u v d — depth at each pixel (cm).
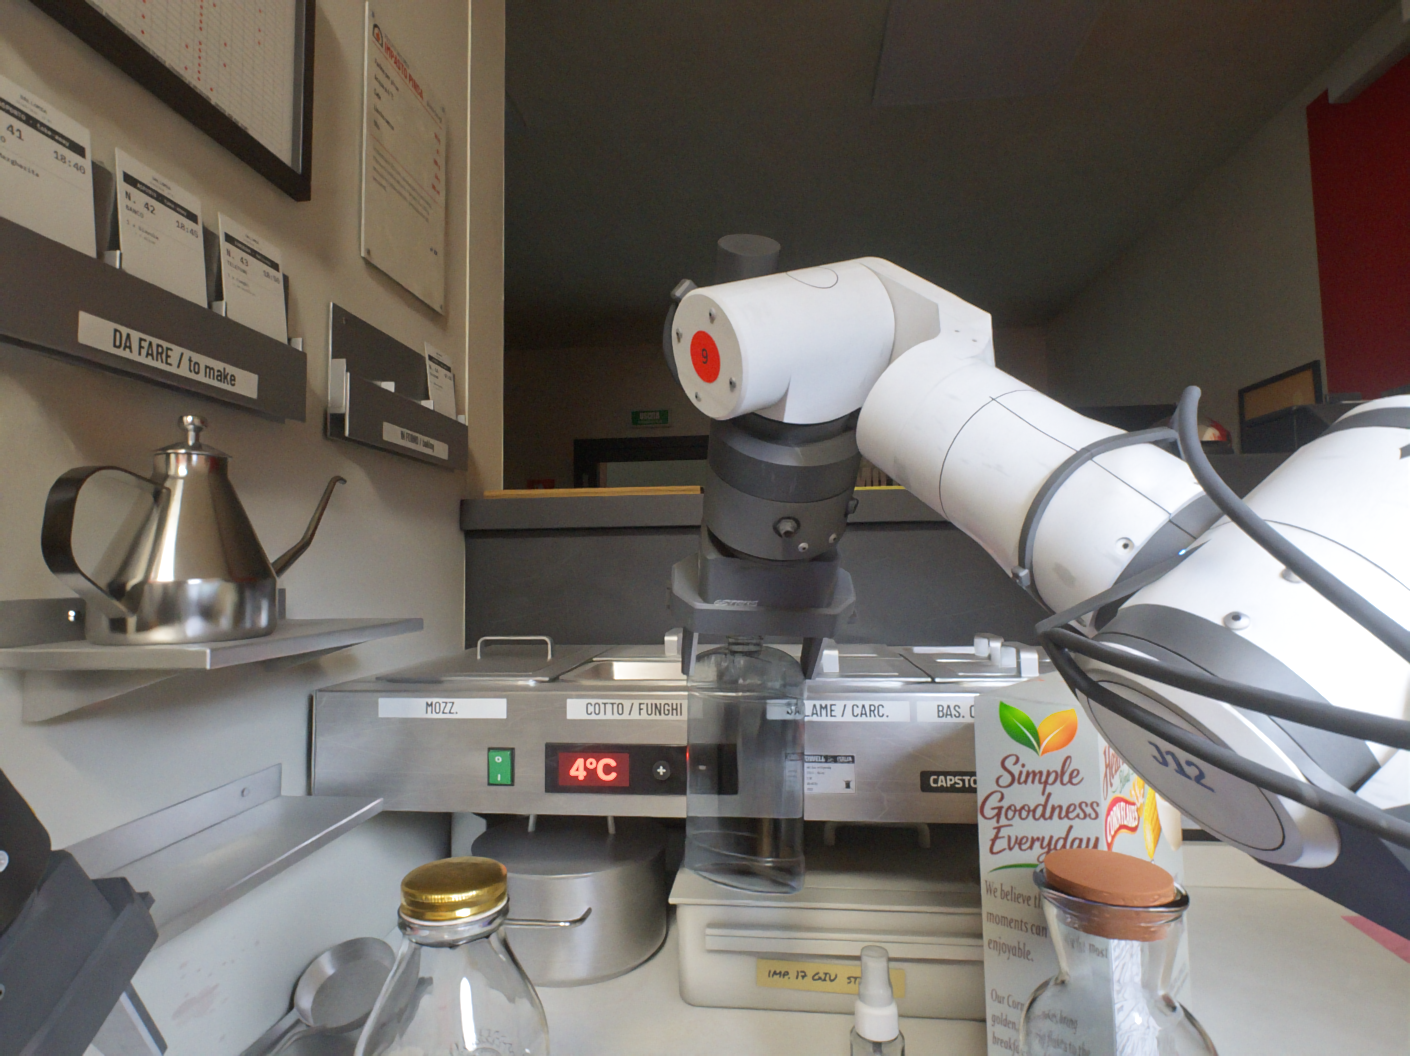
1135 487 27.6
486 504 112.7
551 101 272.2
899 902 71.7
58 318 48.1
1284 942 84.1
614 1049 67.0
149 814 56.8
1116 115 285.4
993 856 48.6
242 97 67.9
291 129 74.7
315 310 79.6
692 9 228.3
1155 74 261.7
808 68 256.1
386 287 94.3
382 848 90.4
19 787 47.8
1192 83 266.9
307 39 75.9
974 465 31.4
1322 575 18.1
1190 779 22.8
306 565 77.2
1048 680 55.6
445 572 109.0
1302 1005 72.2
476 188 122.9
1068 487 28.6
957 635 106.1
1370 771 19.4
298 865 74.8
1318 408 84.1
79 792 51.8
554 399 573.7
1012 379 33.4
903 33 233.9
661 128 289.9
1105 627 24.2
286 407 70.2
